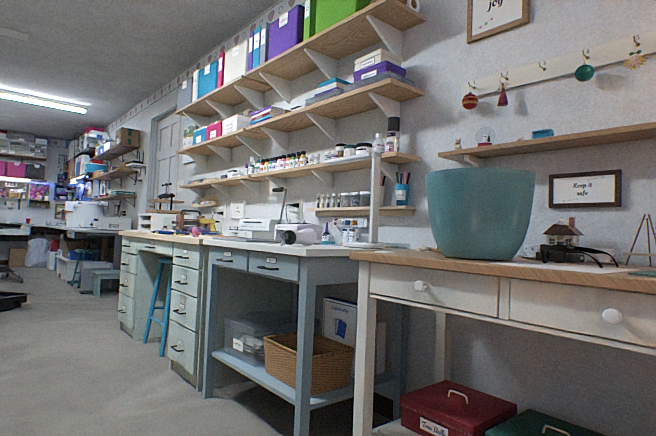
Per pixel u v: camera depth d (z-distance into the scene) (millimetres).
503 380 1459
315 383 1513
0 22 3243
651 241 1160
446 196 1108
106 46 3606
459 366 1594
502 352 1468
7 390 1969
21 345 2680
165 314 2617
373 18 1788
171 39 3420
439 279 1099
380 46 2020
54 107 5621
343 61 2227
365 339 1287
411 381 1763
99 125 6561
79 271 5535
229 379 2154
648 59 1190
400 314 1741
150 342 2868
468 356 1567
